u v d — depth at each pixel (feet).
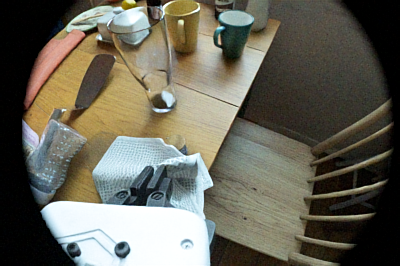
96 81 1.119
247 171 1.823
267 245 1.461
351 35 1.633
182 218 0.253
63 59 1.344
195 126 0.987
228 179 1.781
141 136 0.955
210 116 1.022
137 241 0.206
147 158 0.874
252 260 2.552
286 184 1.746
